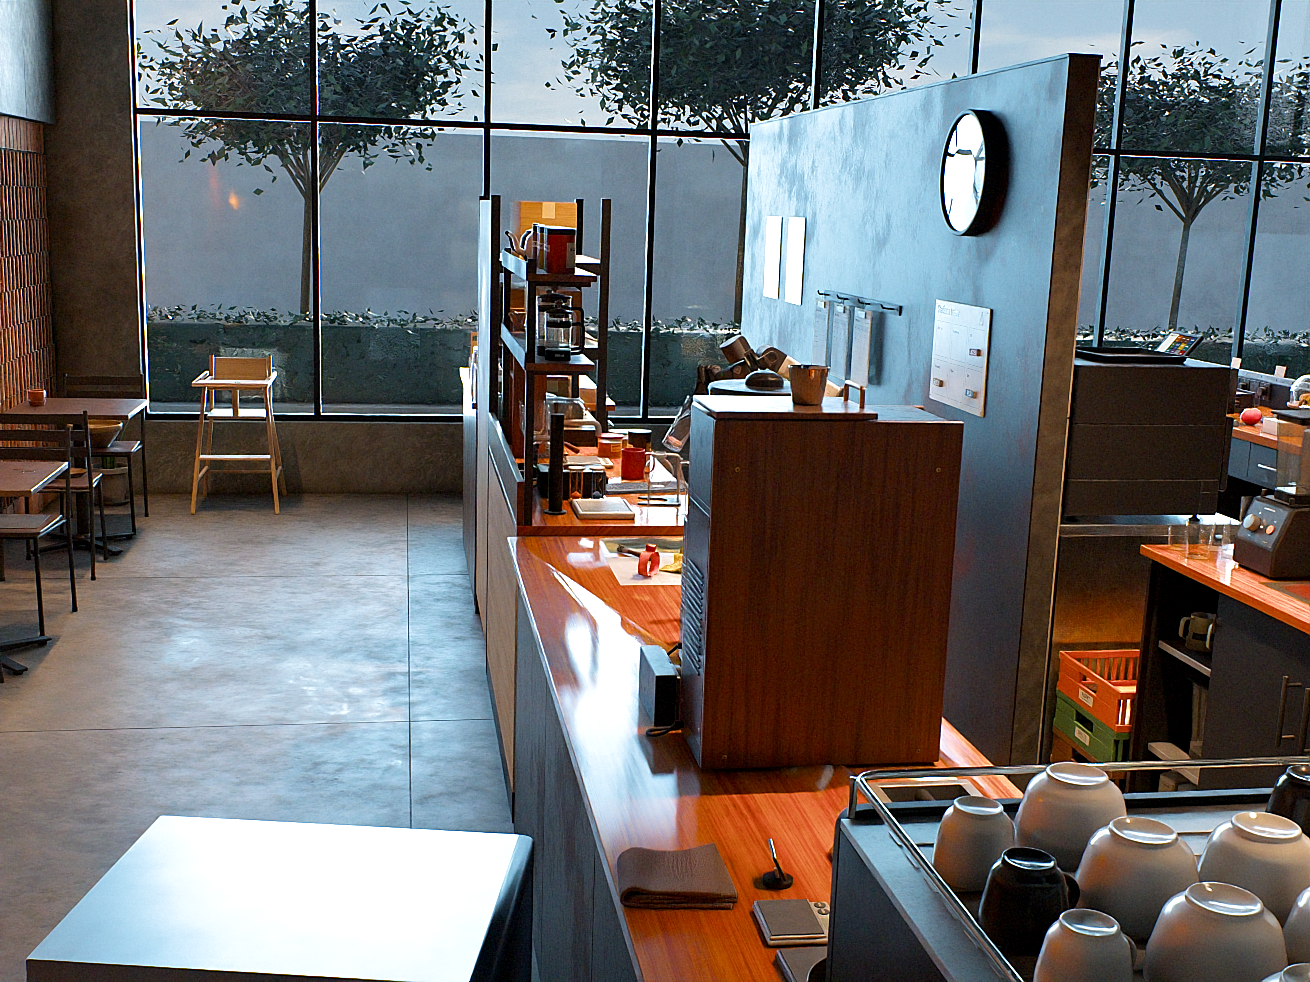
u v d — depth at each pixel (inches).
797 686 95.27
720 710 94.71
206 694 211.88
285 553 297.26
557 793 120.29
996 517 185.99
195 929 76.59
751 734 95.41
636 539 162.49
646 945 73.01
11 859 157.78
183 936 75.83
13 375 304.08
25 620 245.25
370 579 279.09
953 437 93.65
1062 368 172.96
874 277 234.15
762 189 307.23
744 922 75.71
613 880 80.05
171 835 87.71
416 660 230.77
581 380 292.98
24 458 246.27
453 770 186.56
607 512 168.55
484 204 230.06
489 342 215.47
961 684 197.69
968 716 195.25
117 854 159.81
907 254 218.80
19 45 300.43
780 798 91.91
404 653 234.14
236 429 352.93
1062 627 180.57
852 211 245.61
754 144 314.21
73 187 336.05
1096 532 178.78
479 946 75.81
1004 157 183.46
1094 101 167.15
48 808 171.09
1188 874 39.21
